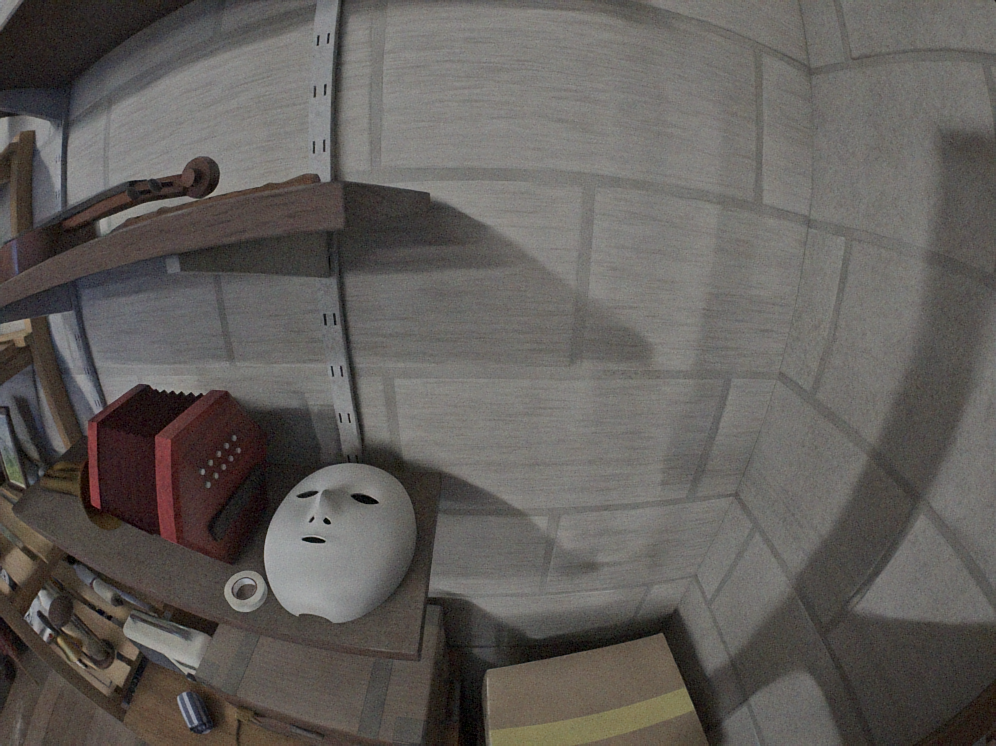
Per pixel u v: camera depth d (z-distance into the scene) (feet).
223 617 0.893
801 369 1.396
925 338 0.699
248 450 1.246
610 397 1.589
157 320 1.389
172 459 0.859
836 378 1.169
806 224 1.254
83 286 1.272
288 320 1.421
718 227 1.283
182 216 0.430
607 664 1.763
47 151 0.879
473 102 1.109
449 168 1.212
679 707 1.431
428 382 1.547
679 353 1.506
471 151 1.184
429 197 1.176
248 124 1.081
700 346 1.493
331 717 1.270
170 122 1.017
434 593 2.152
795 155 1.123
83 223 0.713
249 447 1.253
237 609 0.926
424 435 1.652
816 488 1.243
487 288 1.392
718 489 1.840
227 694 1.254
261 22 0.892
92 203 0.688
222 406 1.099
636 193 1.242
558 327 1.458
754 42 0.926
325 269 1.257
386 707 1.372
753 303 1.411
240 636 1.568
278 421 1.618
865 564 0.870
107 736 1.773
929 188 0.560
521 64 1.049
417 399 1.579
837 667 0.816
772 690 1.142
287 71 1.007
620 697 1.562
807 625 1.089
